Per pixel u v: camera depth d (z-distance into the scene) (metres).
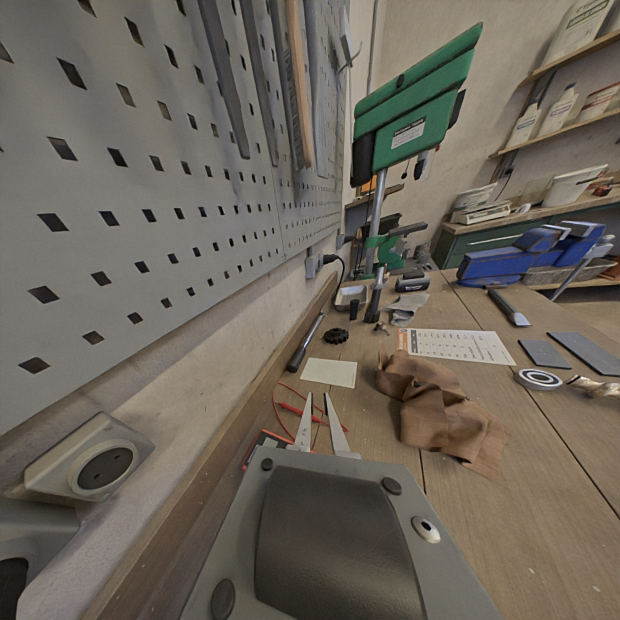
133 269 0.152
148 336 0.170
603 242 0.461
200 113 0.182
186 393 0.268
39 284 0.110
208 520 0.274
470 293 0.581
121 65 0.127
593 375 0.290
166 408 0.243
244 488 0.065
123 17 0.124
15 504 0.134
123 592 0.193
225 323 0.320
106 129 0.125
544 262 0.520
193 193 0.188
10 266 0.100
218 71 0.145
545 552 0.175
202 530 0.266
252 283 0.373
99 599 0.183
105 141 0.126
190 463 0.296
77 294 0.125
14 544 0.119
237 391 0.384
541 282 1.517
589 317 1.347
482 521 0.201
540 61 1.213
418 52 1.388
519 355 0.354
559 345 0.348
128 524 0.221
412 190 1.864
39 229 0.107
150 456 0.233
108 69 0.122
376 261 2.434
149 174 0.151
